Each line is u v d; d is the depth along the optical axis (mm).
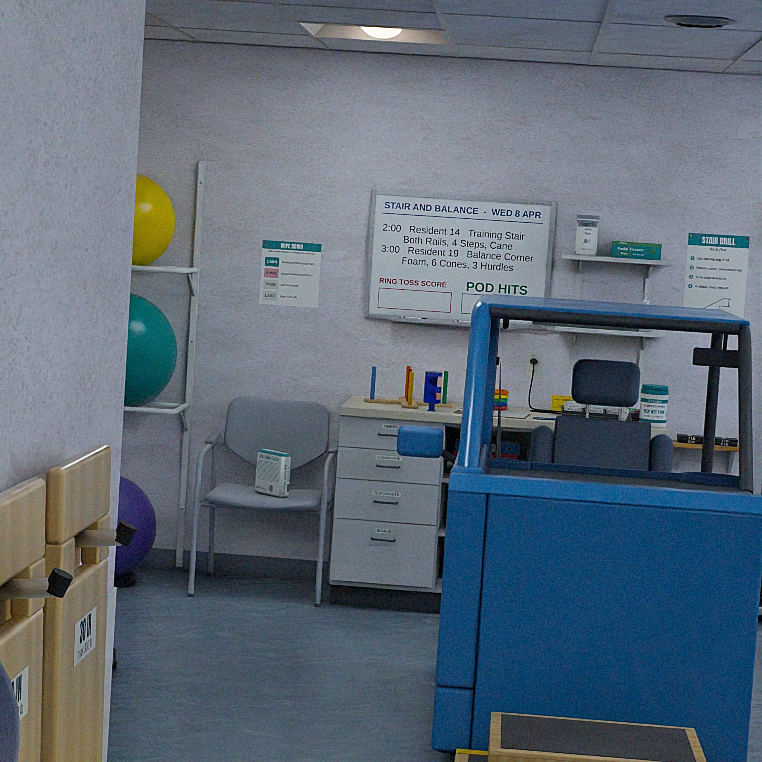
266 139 9300
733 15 6786
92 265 2038
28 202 1763
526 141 9210
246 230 9340
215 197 9339
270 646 7966
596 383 7314
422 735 6746
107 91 2051
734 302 9192
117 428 2224
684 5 6584
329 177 9292
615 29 7513
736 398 9226
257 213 9330
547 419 8764
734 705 6020
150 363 8948
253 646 7946
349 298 9327
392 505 8780
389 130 9254
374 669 7681
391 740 6655
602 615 6029
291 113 9282
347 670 7634
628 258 9013
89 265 2024
